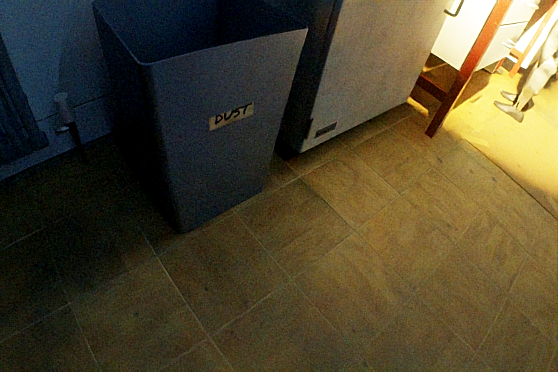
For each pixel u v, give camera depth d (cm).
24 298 57.3
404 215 95.4
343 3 57.8
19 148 61.5
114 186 82.6
